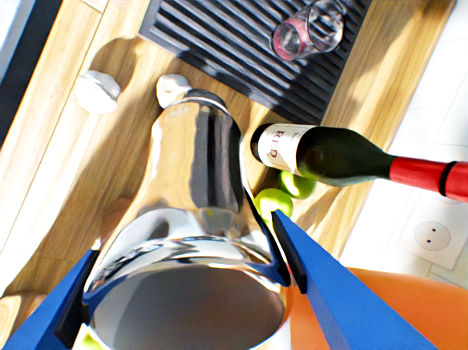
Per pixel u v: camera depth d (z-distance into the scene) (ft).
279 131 1.235
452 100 1.545
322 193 1.788
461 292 0.469
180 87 1.079
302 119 1.538
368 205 1.748
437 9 1.789
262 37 1.341
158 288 0.219
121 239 0.232
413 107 1.730
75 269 0.286
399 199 1.593
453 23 1.710
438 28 1.735
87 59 1.048
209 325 0.259
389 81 1.846
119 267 0.209
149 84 1.168
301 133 1.094
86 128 1.097
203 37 1.213
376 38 1.705
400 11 1.747
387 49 1.770
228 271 0.216
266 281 0.229
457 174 0.630
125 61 1.107
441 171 0.668
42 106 1.017
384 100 1.865
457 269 1.254
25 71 2.661
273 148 1.228
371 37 1.684
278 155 1.198
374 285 0.539
